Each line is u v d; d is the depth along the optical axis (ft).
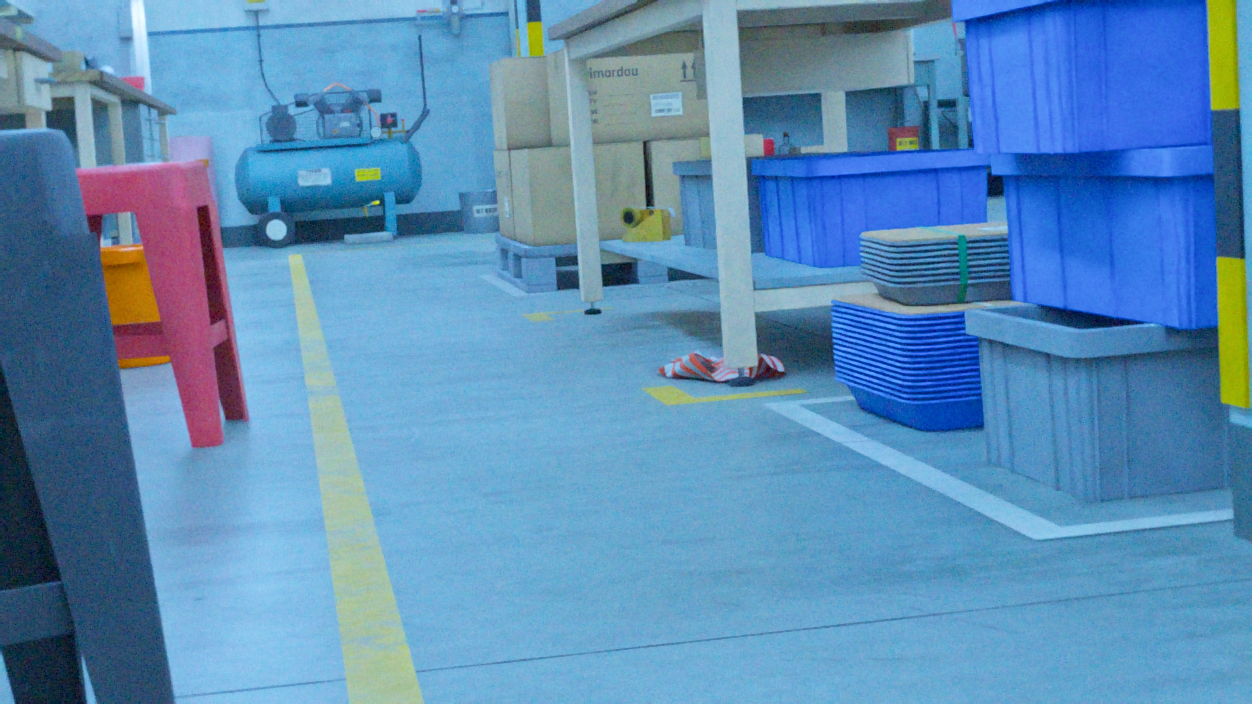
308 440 10.423
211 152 34.484
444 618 6.249
